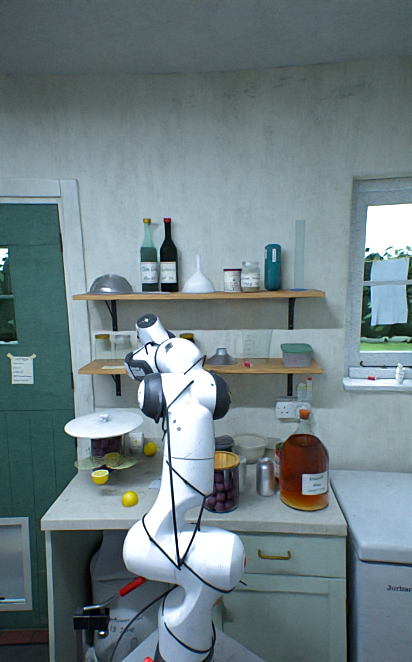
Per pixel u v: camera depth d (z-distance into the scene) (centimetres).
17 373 206.7
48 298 199.7
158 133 184.7
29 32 153.6
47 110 186.1
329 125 180.2
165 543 90.8
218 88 180.4
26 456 213.8
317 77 177.7
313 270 190.1
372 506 166.3
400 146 180.1
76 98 184.6
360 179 190.9
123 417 169.9
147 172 187.6
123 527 151.4
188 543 90.4
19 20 147.1
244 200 186.9
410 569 145.2
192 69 177.7
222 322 196.6
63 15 143.5
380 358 207.7
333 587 151.3
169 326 198.4
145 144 185.8
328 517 149.8
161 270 187.1
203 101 181.5
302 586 152.0
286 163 183.4
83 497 165.4
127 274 195.5
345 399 199.1
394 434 200.4
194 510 154.3
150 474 181.3
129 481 176.0
